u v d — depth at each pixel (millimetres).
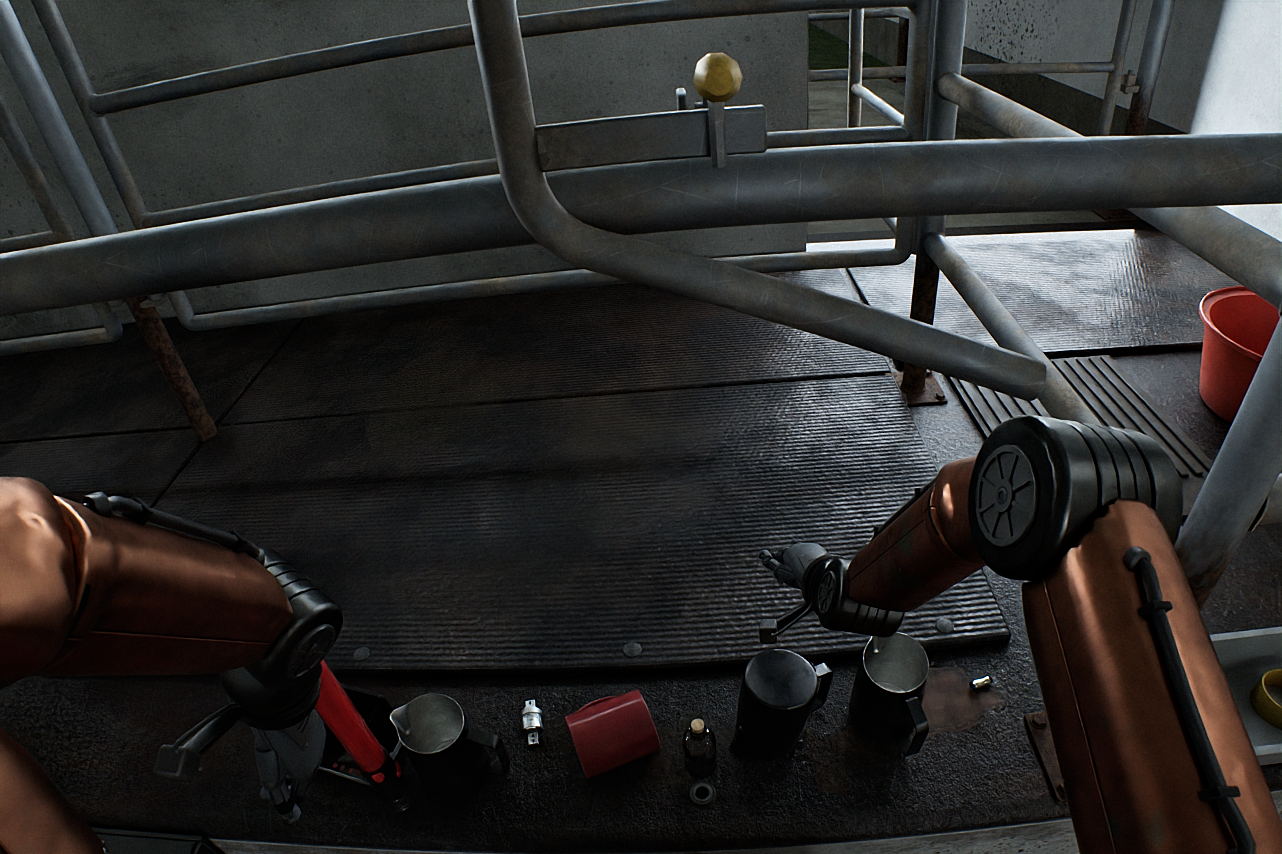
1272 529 1011
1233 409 1205
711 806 787
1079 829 295
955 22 1000
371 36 1678
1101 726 293
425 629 1023
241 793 835
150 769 867
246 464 1414
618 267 400
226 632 335
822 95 3860
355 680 975
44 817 169
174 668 312
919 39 1025
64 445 1556
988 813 740
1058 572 340
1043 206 421
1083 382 1369
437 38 1035
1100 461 344
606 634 991
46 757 887
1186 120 1837
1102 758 288
